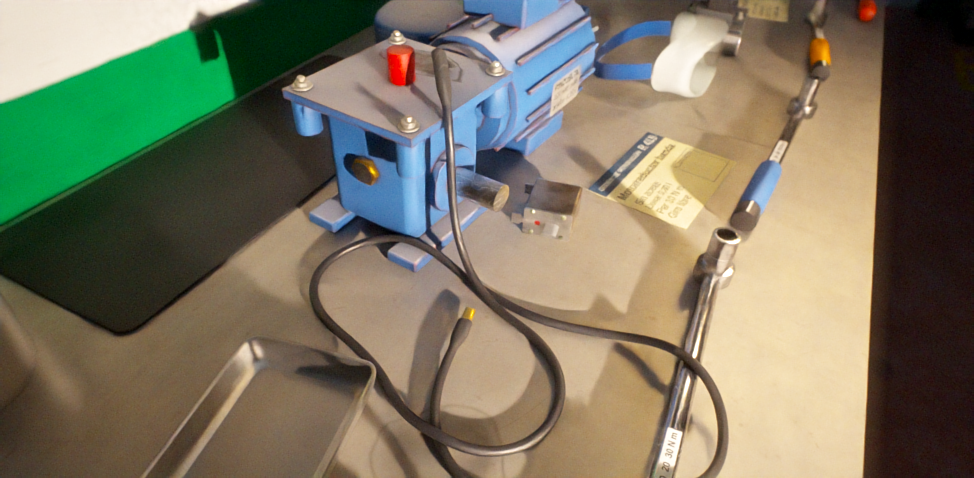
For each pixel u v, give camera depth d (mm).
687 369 433
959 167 2395
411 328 475
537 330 478
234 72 731
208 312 479
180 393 422
